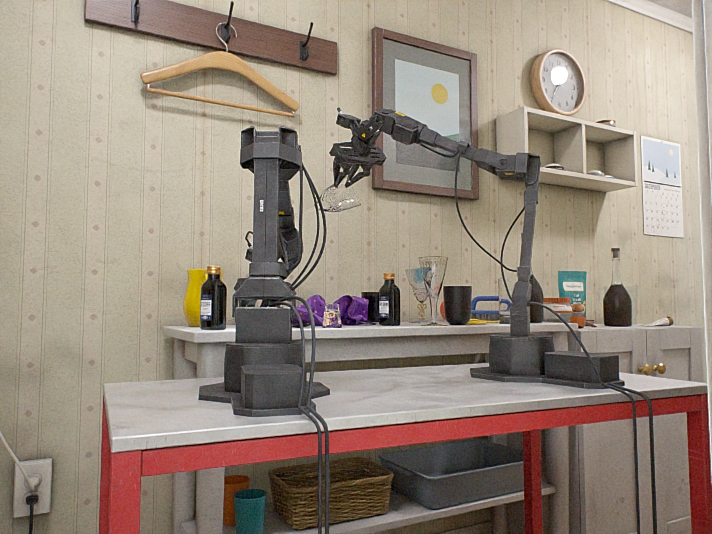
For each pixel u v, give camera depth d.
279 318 0.917
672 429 1.881
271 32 1.634
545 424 0.868
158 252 1.465
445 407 0.796
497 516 1.848
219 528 1.165
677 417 1.897
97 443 1.371
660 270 2.465
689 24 2.644
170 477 1.447
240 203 1.578
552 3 2.236
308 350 1.296
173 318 1.473
